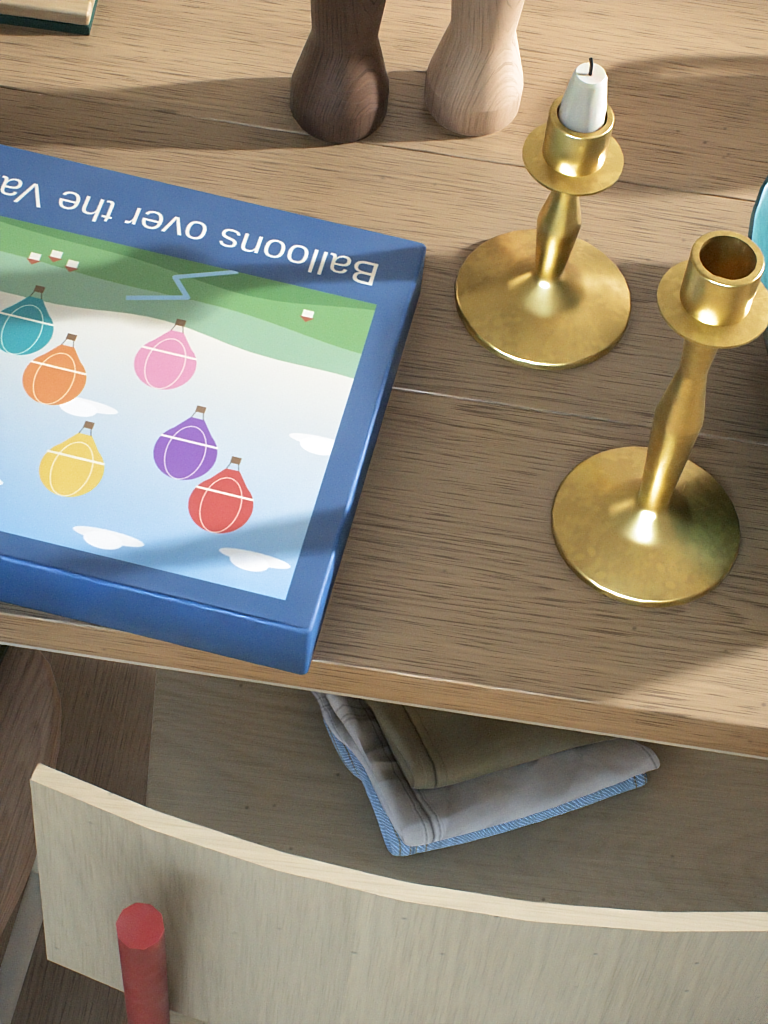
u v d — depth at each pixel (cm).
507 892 128.1
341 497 101.5
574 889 128.6
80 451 101.7
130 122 118.7
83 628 100.9
